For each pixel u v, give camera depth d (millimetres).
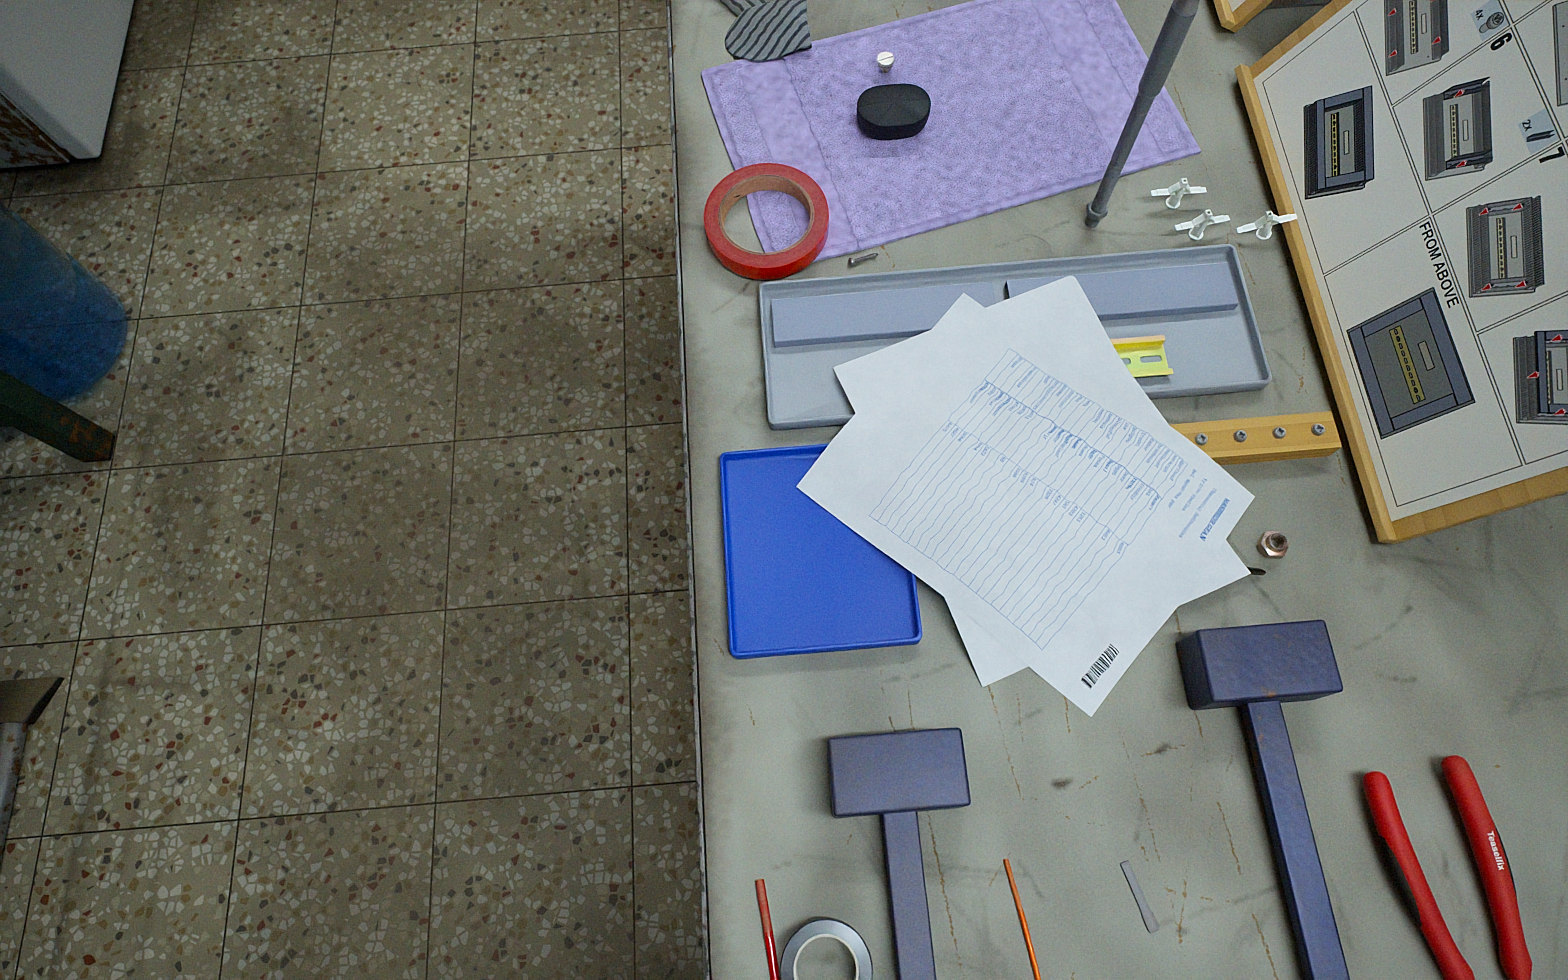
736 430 770
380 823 1451
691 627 715
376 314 1765
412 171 1877
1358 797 661
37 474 1669
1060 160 849
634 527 1607
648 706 1502
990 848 655
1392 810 637
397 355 1734
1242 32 900
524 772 1472
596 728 1493
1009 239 827
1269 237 821
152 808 1467
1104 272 807
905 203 838
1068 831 658
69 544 1622
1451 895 638
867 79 886
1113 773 671
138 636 1563
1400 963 625
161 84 1970
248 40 2006
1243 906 639
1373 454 732
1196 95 876
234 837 1449
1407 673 689
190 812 1464
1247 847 652
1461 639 697
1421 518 697
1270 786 646
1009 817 662
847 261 823
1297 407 765
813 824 664
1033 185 841
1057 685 692
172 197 1869
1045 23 904
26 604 1587
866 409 755
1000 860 653
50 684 1518
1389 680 688
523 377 1711
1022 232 829
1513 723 676
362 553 1603
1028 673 696
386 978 1377
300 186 1871
